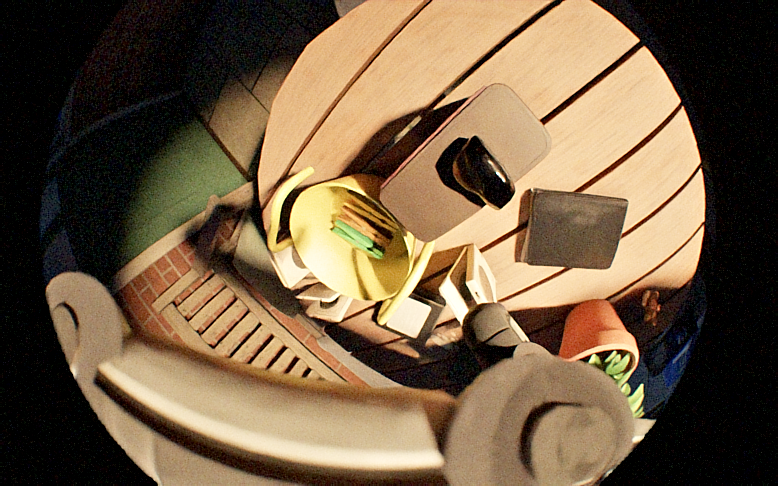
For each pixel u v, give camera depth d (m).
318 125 0.328
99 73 0.608
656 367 0.886
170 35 0.930
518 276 0.305
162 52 0.988
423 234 0.225
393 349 0.480
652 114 0.147
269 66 1.080
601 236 0.224
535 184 0.248
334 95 0.290
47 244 0.430
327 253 0.364
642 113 0.155
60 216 0.566
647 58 0.117
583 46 0.158
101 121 0.877
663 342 0.816
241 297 1.072
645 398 1.006
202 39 1.133
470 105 0.159
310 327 1.151
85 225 0.704
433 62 0.231
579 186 0.227
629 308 0.248
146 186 1.041
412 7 0.208
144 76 1.007
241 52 1.091
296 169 0.365
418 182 0.200
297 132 0.335
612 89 0.164
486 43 0.201
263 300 1.219
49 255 0.439
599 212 0.215
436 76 0.238
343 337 0.529
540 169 0.239
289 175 0.376
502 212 0.278
